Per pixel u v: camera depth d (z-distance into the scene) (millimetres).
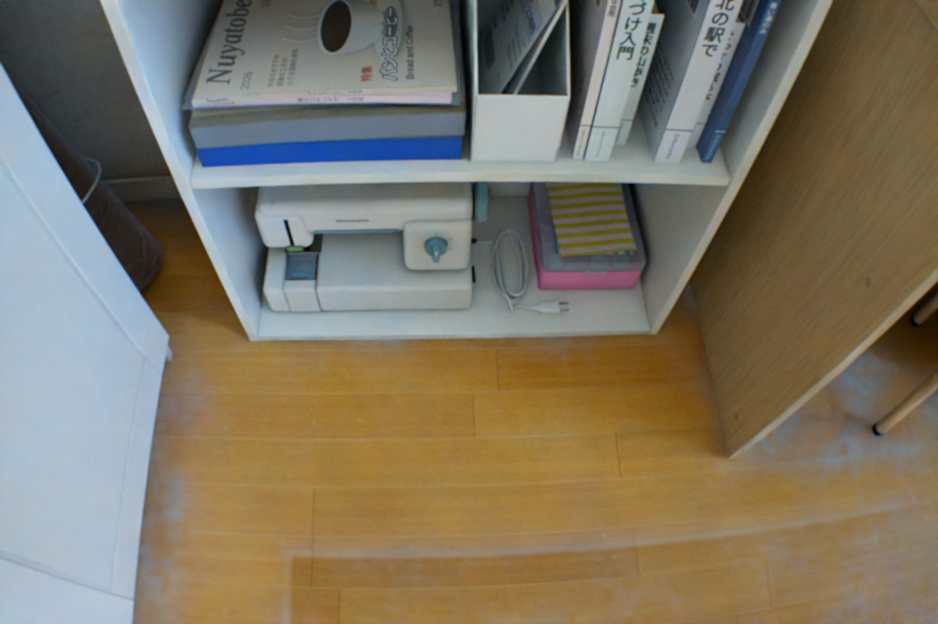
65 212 684
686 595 878
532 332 1085
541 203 1218
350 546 917
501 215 1206
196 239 1191
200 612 856
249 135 712
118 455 806
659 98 734
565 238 1075
